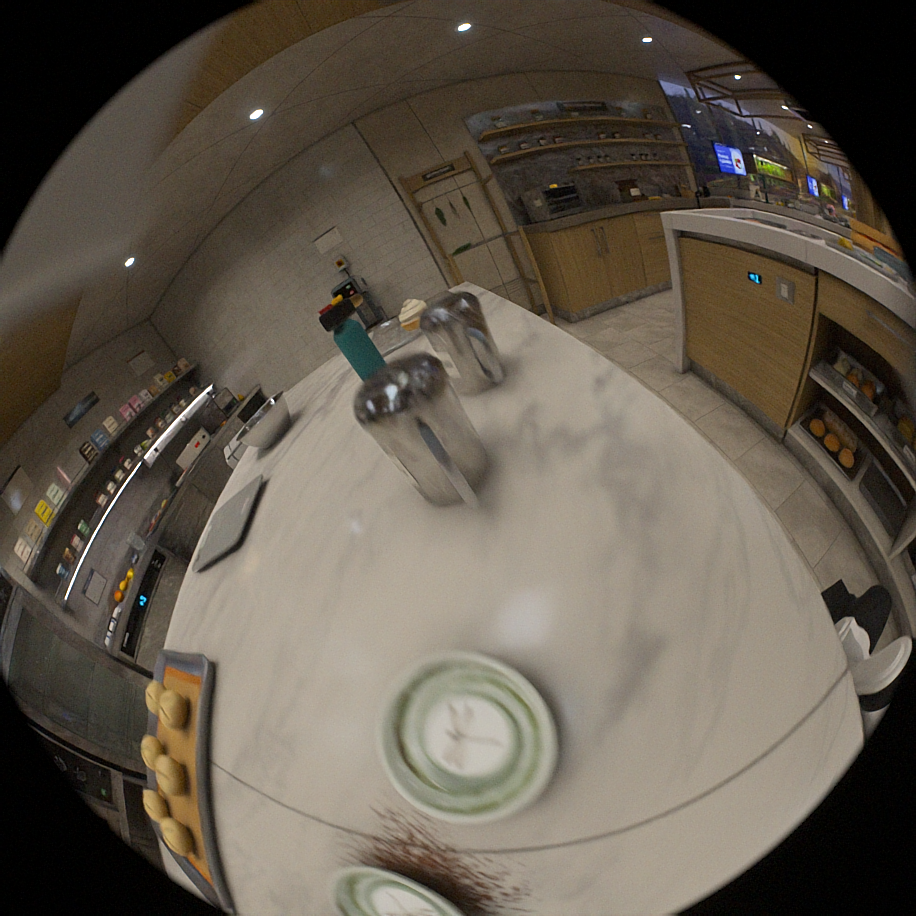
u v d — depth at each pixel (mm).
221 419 2126
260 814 69
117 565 985
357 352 425
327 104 725
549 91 925
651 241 1591
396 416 166
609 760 70
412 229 1918
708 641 84
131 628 653
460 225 1941
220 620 263
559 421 237
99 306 715
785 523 545
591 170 1530
